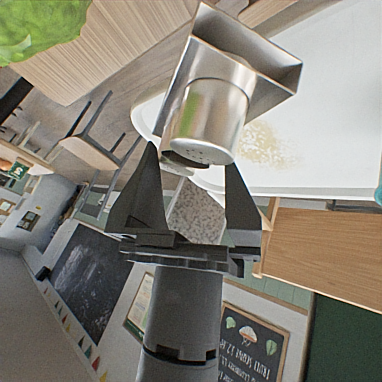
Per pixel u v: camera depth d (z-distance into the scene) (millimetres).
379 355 1232
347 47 143
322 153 241
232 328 1640
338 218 539
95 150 1385
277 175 319
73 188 5877
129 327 2237
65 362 2300
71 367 2261
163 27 175
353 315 1386
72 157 3448
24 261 5139
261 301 1628
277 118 220
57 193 5535
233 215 122
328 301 1496
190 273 139
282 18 138
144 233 139
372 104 171
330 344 1381
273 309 1553
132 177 162
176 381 115
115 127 1920
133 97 1425
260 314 1587
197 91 112
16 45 113
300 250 558
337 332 1390
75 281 3316
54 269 3951
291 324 1445
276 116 219
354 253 482
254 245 153
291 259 561
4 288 3429
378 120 181
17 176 1050
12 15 96
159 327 130
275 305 1558
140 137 1685
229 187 131
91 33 208
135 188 156
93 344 2439
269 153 279
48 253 4518
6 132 3617
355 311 1390
